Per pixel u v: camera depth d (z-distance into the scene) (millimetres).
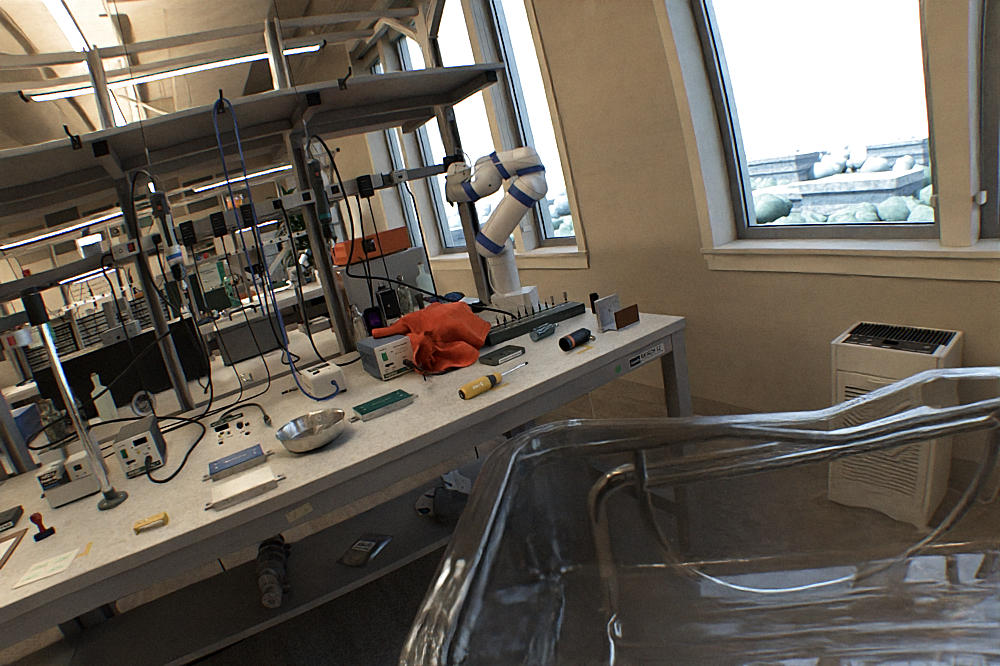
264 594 1305
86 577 693
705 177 2111
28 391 3427
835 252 1695
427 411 1104
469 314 1473
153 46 1349
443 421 1033
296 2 5322
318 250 1712
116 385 1818
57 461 997
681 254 2369
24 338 758
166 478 993
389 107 1698
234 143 1474
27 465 1284
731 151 2132
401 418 1097
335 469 919
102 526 843
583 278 3028
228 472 978
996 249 1239
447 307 1492
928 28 1237
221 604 1402
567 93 2616
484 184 1565
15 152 951
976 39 1211
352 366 1615
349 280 2279
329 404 1295
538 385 1120
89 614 1349
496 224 1517
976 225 1347
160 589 1981
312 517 904
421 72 1458
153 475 1058
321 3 5098
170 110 6929
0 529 894
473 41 3190
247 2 4199
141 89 6163
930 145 1428
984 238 1377
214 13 4177
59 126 4629
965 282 1346
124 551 740
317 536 1716
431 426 1022
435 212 4720
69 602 686
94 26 3636
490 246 1544
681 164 2192
